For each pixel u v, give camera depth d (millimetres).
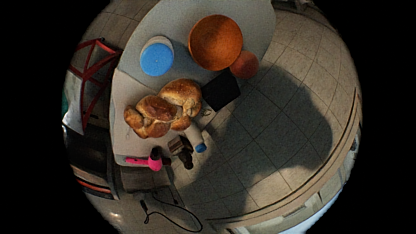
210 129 469
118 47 427
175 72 195
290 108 259
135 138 250
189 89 190
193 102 224
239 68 203
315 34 134
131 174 330
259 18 160
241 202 267
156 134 194
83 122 145
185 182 498
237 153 354
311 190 109
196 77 233
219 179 368
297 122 233
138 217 315
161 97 184
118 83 128
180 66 191
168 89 180
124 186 236
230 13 135
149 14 74
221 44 184
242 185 297
